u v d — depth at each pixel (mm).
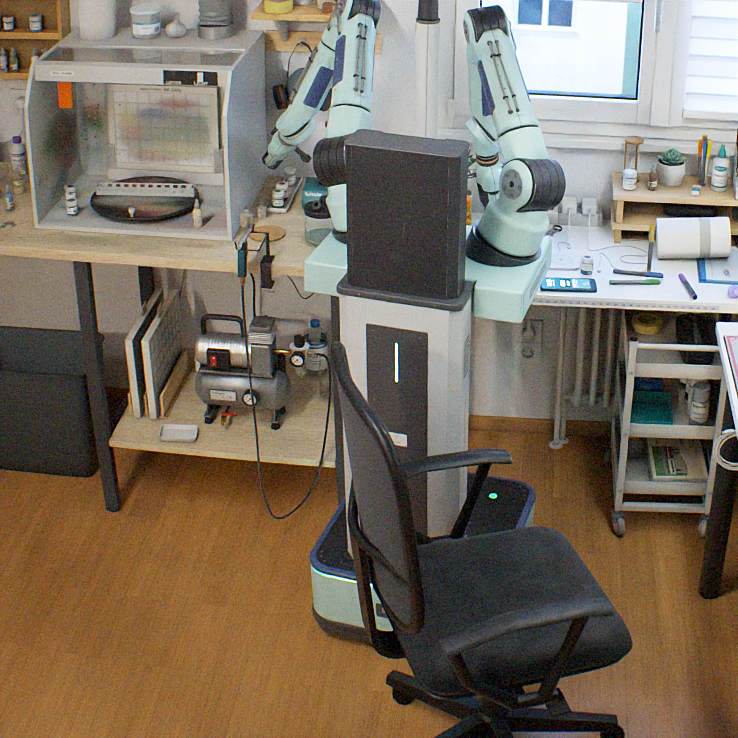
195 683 3040
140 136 3764
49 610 3232
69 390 3703
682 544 3723
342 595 3154
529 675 2537
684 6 3738
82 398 3725
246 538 3636
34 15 3749
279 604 3372
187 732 2870
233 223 3490
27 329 3921
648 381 3910
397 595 2460
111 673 3033
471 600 2728
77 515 3653
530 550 2898
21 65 3847
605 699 3094
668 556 3667
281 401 3698
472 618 2670
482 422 4249
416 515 3057
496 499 3465
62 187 3667
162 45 3584
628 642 2633
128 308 4147
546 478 4023
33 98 3396
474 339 4153
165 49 3590
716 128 3889
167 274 4098
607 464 4084
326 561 3166
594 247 3787
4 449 3790
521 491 3506
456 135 3868
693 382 3741
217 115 3737
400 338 2893
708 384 3687
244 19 3794
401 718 2993
